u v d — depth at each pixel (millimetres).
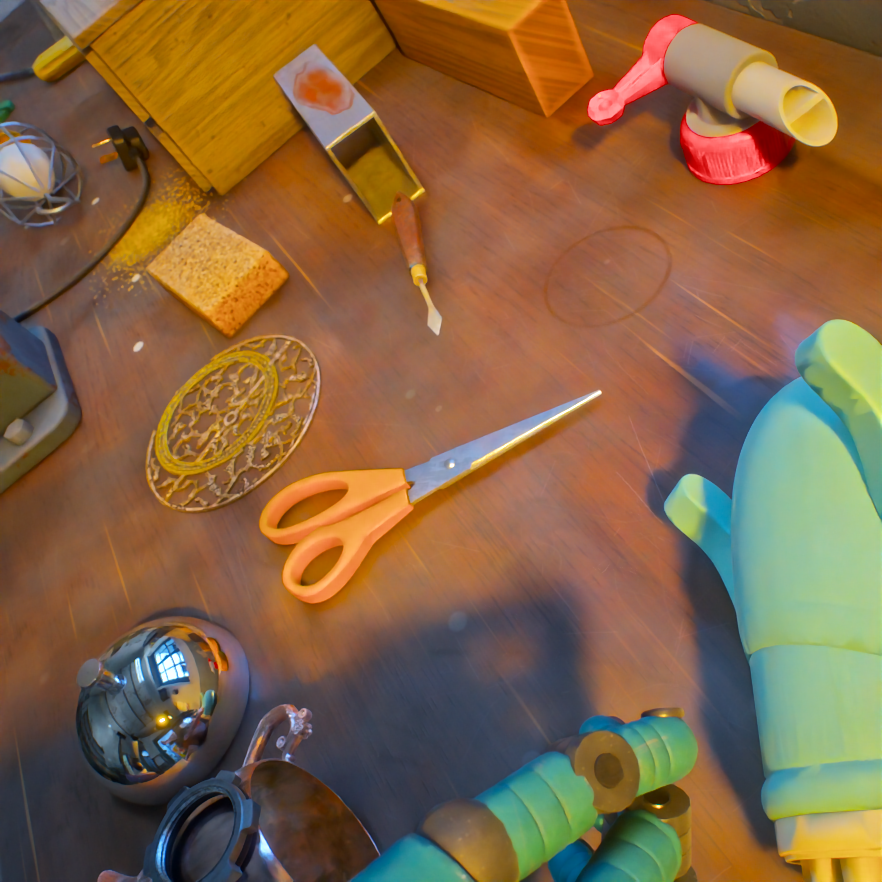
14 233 878
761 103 416
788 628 250
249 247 605
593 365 448
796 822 236
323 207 646
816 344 243
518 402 457
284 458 512
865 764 221
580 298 478
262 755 408
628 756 187
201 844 294
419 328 524
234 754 416
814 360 246
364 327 548
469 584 409
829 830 224
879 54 480
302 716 362
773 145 459
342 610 434
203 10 639
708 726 328
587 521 399
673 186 494
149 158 832
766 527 267
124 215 788
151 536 529
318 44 695
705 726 328
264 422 539
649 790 194
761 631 261
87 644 502
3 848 447
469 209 566
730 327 423
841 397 246
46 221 859
